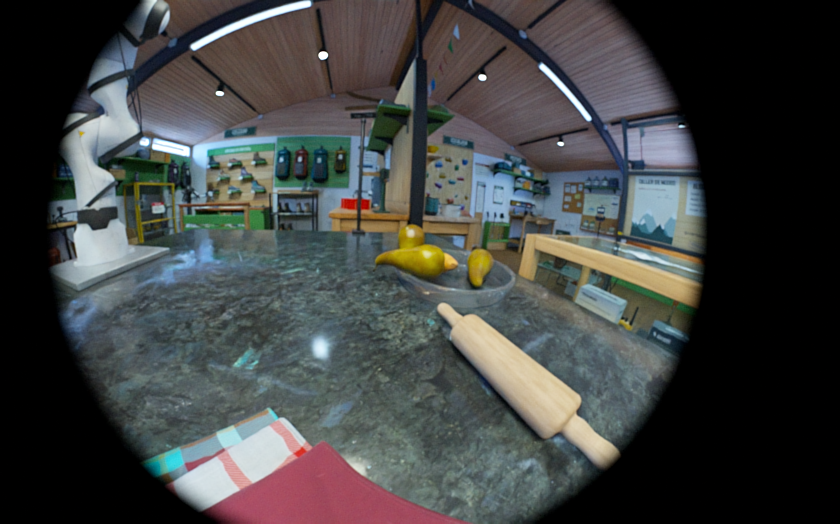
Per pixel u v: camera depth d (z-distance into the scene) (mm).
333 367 153
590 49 750
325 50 1719
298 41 1526
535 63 1405
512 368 106
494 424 86
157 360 93
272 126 3037
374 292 314
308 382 131
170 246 429
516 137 3281
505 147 3708
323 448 68
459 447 75
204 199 3078
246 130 2950
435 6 1177
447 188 3622
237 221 1670
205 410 75
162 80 1025
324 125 3180
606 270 229
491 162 3733
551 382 79
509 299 280
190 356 117
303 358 158
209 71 1334
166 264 301
